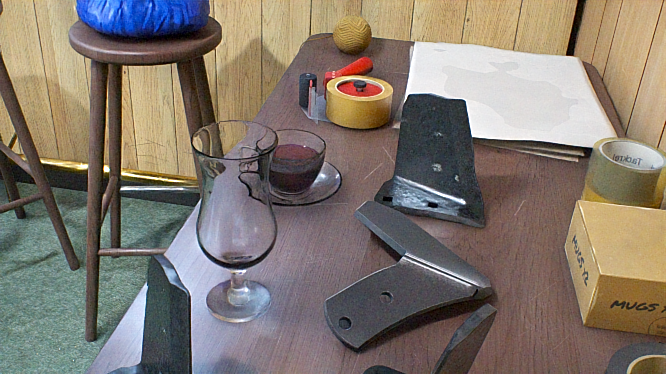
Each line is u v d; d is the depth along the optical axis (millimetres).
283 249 828
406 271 736
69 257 1929
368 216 823
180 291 542
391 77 1327
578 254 789
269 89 2002
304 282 776
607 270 705
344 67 1360
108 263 1989
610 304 715
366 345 694
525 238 874
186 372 542
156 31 1409
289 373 656
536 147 1082
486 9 1785
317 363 669
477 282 755
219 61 1986
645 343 645
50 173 2304
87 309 1675
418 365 674
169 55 1400
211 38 1474
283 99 1211
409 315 710
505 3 1769
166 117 2107
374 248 839
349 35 1386
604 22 1508
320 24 1881
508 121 1131
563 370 677
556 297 775
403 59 1416
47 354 1669
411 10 1819
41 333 1730
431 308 721
